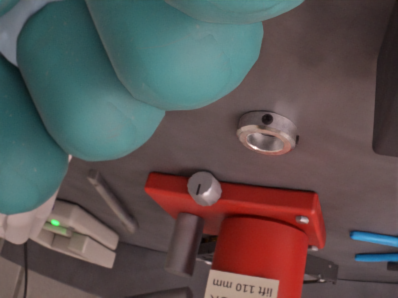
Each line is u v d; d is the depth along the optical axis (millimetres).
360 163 251
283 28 166
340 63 179
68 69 52
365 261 452
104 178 349
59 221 438
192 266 306
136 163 303
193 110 226
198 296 542
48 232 511
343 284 546
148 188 299
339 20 159
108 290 544
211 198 281
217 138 248
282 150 227
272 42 173
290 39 171
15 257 569
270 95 204
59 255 577
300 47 174
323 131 226
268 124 211
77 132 52
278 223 296
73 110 52
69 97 52
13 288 551
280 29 167
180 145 264
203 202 282
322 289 544
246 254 279
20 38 54
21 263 563
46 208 153
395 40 132
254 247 282
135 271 565
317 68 183
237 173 287
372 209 312
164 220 427
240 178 293
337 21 159
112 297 537
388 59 140
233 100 212
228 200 291
